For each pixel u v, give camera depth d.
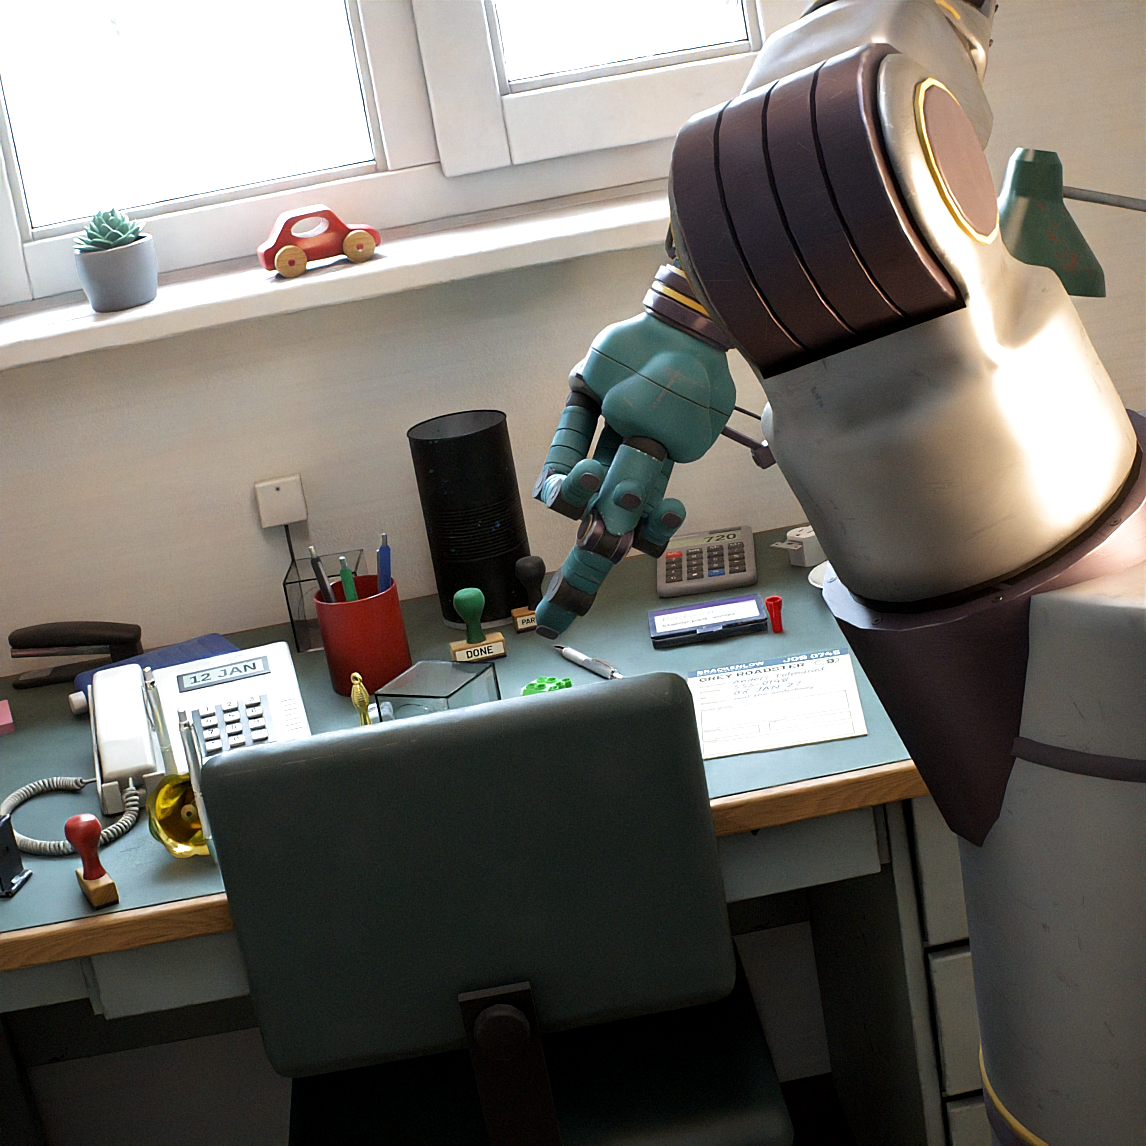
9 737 2.367
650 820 1.840
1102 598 1.092
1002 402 1.091
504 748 1.814
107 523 2.533
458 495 2.393
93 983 1.968
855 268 1.075
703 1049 2.121
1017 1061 1.239
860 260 1.073
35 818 2.146
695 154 1.107
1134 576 1.110
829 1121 2.811
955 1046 2.035
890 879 2.021
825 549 1.182
